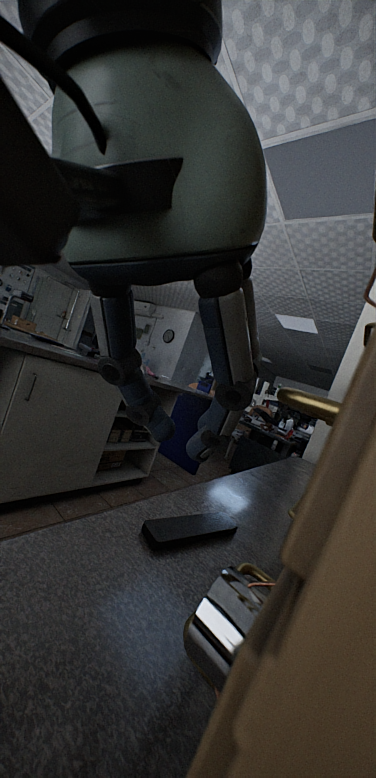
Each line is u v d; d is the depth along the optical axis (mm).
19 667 102
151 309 5730
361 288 2270
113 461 2013
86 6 58
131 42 63
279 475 554
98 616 132
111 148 71
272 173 1476
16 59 1373
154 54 63
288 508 381
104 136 70
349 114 1074
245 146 73
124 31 60
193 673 122
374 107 1022
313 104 1086
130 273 95
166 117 67
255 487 419
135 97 65
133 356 152
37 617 121
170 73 65
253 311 117
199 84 67
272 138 1284
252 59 1016
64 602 133
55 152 84
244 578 72
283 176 1469
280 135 1256
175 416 3049
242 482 420
